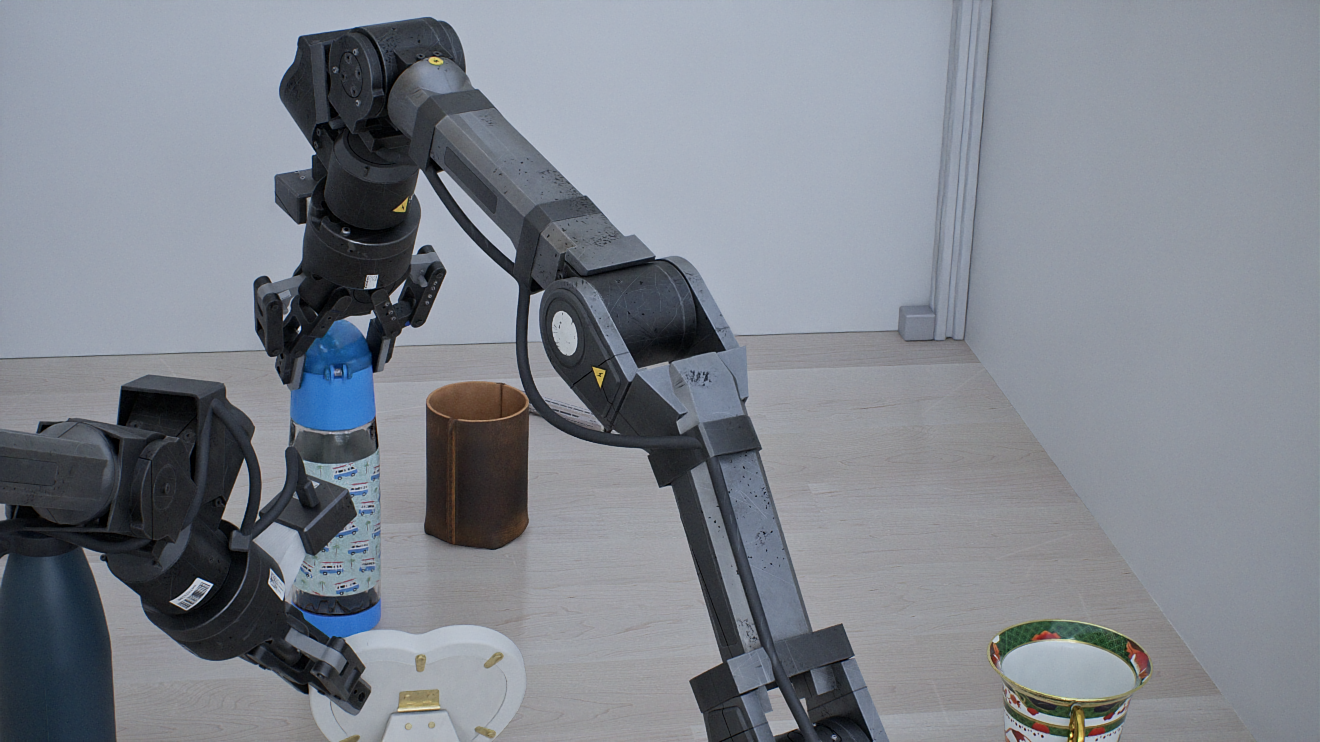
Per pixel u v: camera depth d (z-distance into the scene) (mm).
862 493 2170
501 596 1977
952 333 2498
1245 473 1817
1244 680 1831
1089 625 1725
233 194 2350
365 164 1685
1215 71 1847
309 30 2303
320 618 1900
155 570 1470
